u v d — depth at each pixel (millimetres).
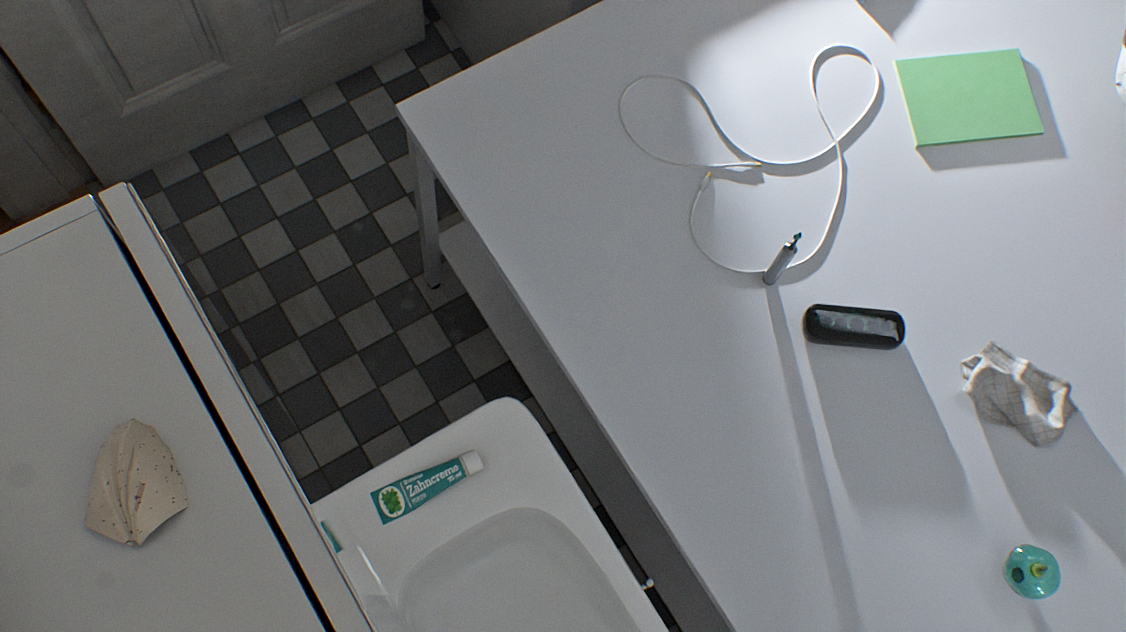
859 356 1753
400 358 2547
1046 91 1945
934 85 1922
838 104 1908
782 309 1772
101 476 564
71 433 591
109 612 562
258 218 2641
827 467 1688
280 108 2745
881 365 1751
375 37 2700
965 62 1942
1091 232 1857
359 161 2711
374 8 2596
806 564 1636
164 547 574
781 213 1830
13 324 609
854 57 1943
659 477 1664
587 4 2202
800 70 1926
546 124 1856
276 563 575
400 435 2486
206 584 569
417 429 2494
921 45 1961
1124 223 1867
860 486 1682
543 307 1744
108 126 2431
